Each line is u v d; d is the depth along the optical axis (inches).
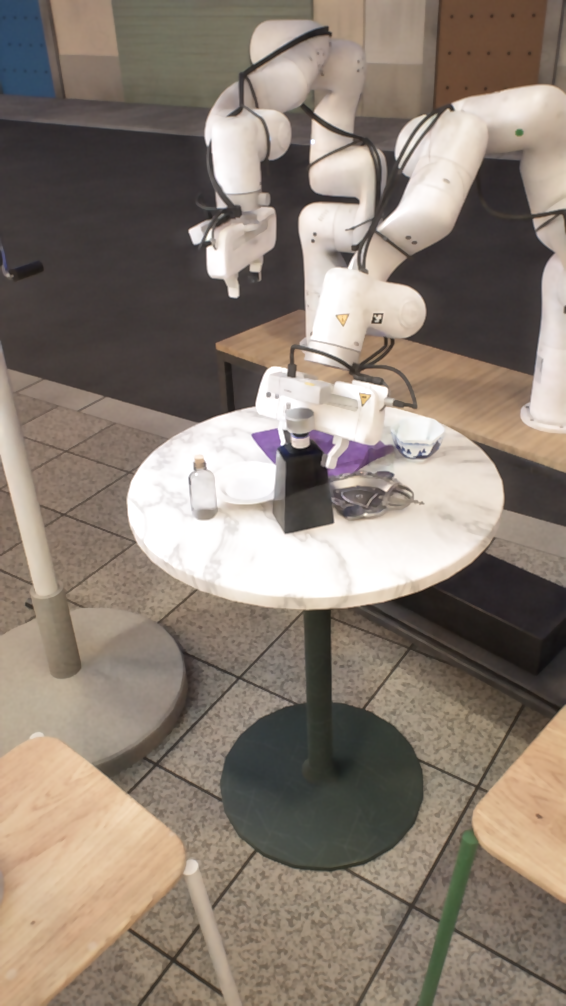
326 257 70.16
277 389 45.45
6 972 38.69
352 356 45.74
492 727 72.96
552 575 90.46
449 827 64.79
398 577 44.86
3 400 60.97
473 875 61.40
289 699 76.56
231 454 56.94
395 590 44.50
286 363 73.06
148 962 57.00
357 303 45.07
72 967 38.74
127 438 120.75
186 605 88.44
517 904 59.46
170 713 73.37
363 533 48.45
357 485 52.81
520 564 92.29
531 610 70.65
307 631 59.65
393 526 48.94
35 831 44.84
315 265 70.33
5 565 95.72
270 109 58.83
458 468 54.24
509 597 72.18
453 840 63.84
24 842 44.31
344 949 57.21
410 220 47.34
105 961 57.19
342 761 68.99
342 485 52.70
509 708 74.72
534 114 47.71
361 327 45.63
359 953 56.95
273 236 59.19
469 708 74.88
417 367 71.28
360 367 45.86
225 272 53.72
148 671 76.53
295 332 79.16
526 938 57.44
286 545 47.73
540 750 48.08
